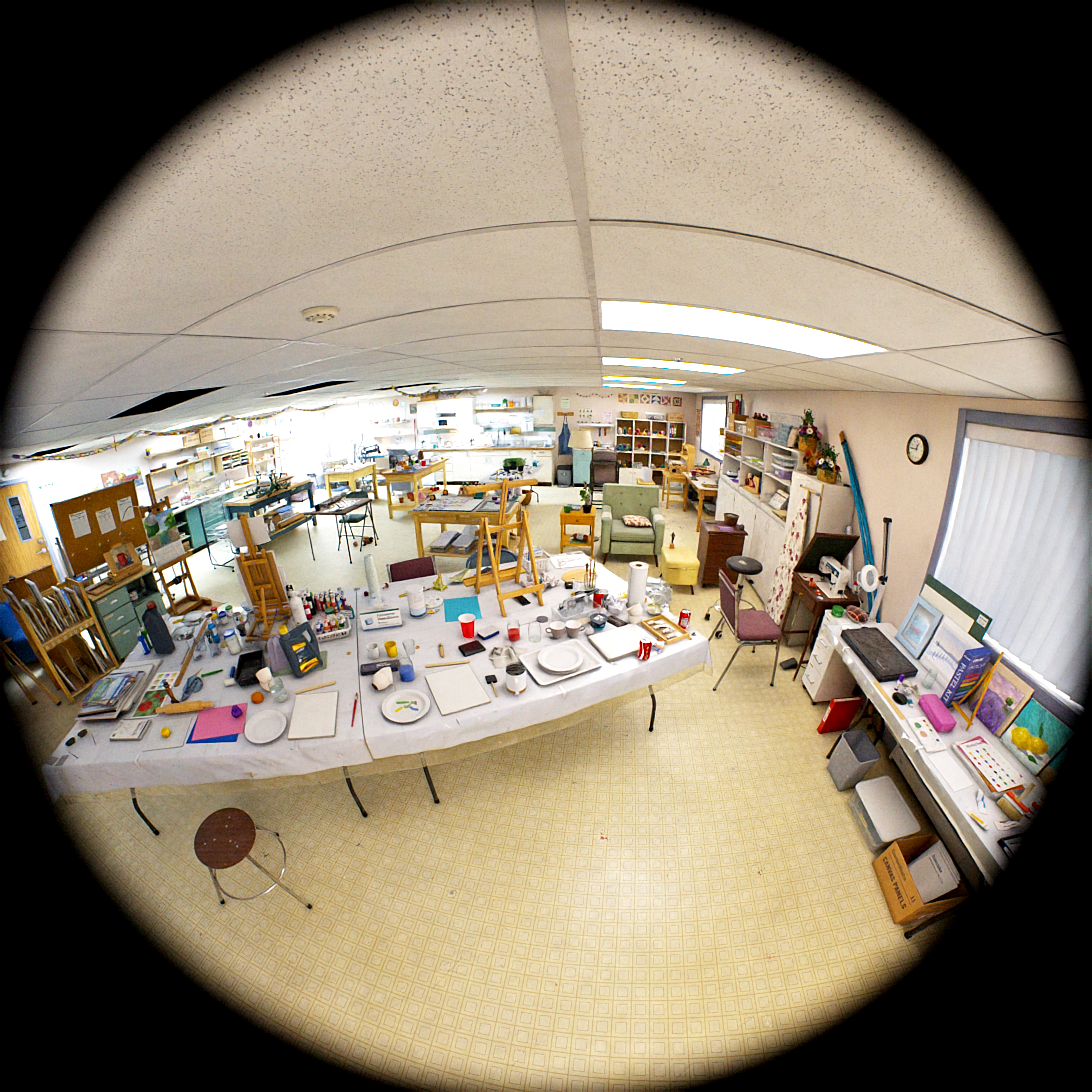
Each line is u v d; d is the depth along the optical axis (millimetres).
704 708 2516
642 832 1638
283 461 8332
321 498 8780
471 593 2682
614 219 537
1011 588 1044
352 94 187
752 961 871
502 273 865
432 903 1234
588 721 2484
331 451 10225
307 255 544
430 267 767
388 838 1551
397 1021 700
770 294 804
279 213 363
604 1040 675
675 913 1167
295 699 1560
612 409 8904
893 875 943
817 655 2381
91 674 1998
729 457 5568
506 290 1032
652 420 8518
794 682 2638
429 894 1278
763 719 2323
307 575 4595
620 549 4842
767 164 287
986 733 964
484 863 1479
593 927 1147
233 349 1108
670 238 589
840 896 1020
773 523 3663
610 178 395
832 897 1030
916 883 888
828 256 486
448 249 668
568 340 2051
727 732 2265
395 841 1541
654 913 1184
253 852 1251
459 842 1588
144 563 4421
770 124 217
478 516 4308
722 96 196
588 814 1779
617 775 2033
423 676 1834
